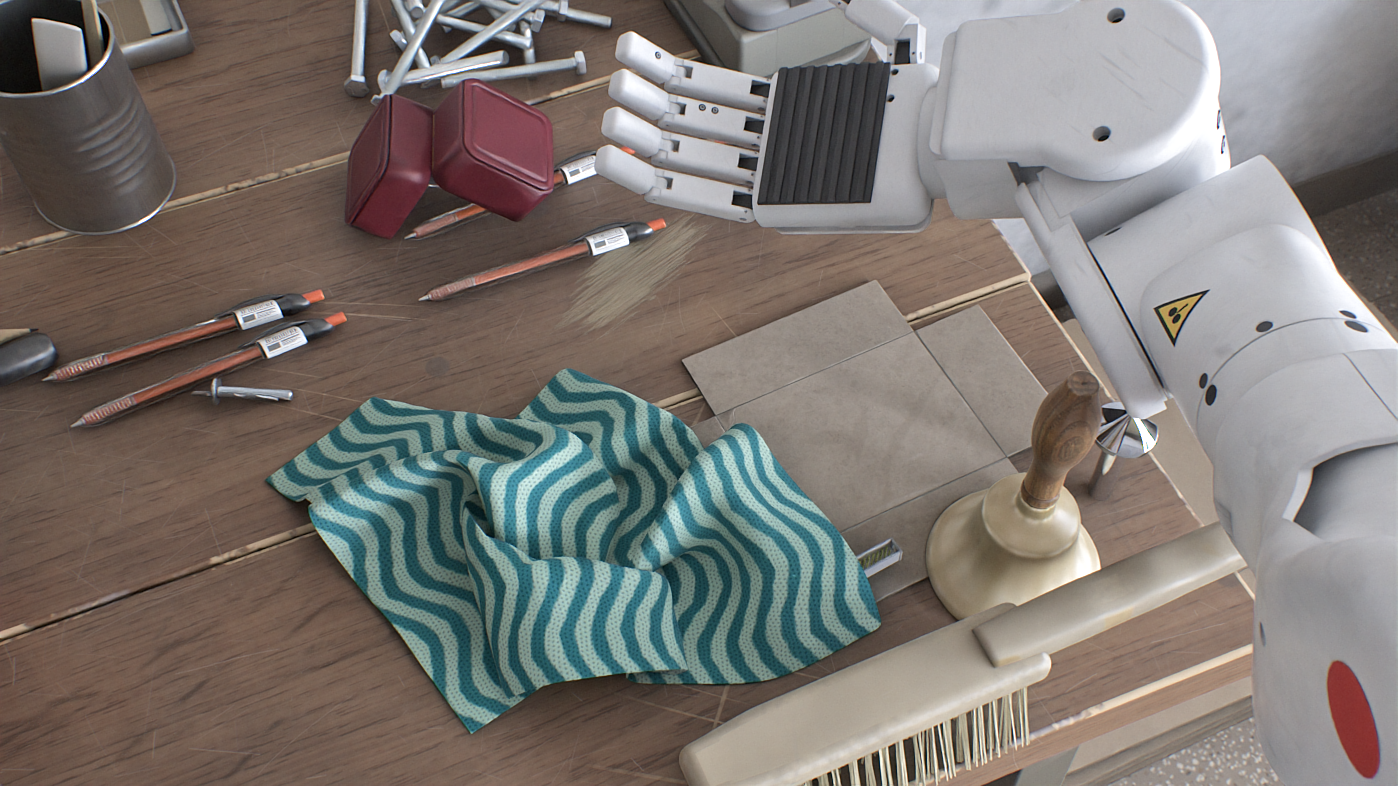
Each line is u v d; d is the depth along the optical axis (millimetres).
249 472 798
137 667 739
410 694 730
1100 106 660
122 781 709
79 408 821
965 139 679
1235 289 608
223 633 748
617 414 786
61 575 767
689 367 831
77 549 775
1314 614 436
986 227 887
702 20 946
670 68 779
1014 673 669
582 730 719
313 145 924
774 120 768
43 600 759
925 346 838
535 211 896
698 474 734
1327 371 544
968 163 693
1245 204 642
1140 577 680
